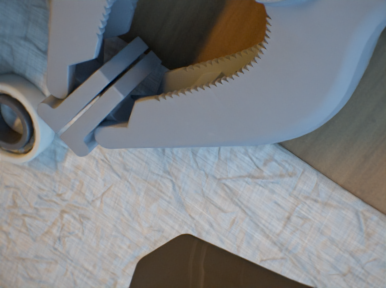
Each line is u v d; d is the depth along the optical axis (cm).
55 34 23.6
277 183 26.1
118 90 23.5
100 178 29.5
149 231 29.7
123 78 23.9
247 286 10.1
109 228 30.6
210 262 11.3
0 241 33.9
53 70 24.4
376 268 25.9
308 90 20.8
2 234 33.6
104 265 31.7
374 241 25.4
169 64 25.9
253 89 21.6
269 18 20.2
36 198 31.6
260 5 23.5
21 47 28.3
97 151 29.0
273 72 21.0
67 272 32.9
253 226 27.4
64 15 23.0
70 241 31.9
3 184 32.1
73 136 25.2
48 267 33.3
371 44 19.8
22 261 33.8
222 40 24.6
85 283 32.7
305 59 20.4
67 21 23.1
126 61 24.4
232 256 11.0
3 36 28.4
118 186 29.3
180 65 25.7
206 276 11.2
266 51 20.8
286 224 26.7
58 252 32.5
